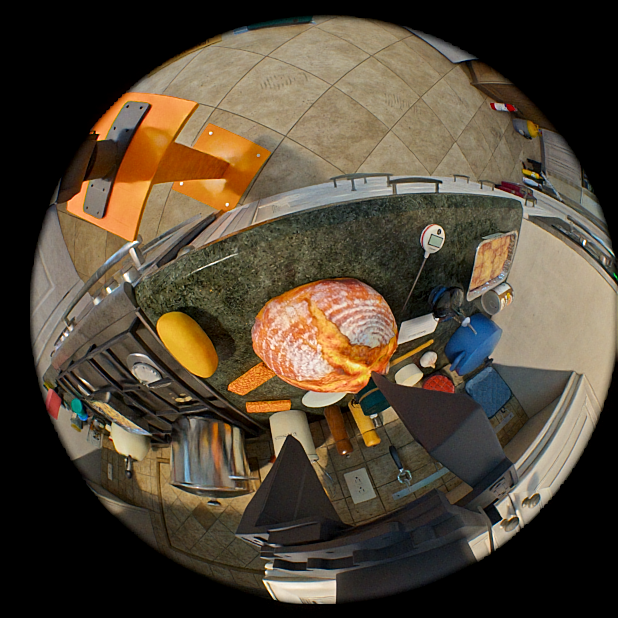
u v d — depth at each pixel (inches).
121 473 12.68
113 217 5.89
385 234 10.57
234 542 9.64
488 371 22.23
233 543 9.45
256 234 9.01
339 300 9.60
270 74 16.97
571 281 7.74
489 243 11.80
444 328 19.26
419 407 2.33
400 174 39.56
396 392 3.07
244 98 20.03
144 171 5.45
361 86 22.41
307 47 12.04
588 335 5.46
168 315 8.35
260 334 10.10
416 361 21.87
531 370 15.30
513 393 18.80
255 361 14.08
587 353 5.40
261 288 10.61
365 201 9.52
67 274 17.81
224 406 17.74
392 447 18.71
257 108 22.72
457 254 13.07
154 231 31.30
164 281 8.49
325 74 19.27
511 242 12.42
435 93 22.49
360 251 10.88
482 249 11.95
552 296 11.09
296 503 2.74
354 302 9.77
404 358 19.49
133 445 13.00
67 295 18.03
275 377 15.94
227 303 10.52
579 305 6.90
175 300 9.26
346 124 29.37
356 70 18.75
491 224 12.03
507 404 18.14
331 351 9.46
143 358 10.95
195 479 9.50
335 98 24.40
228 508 14.37
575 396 5.07
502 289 16.11
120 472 12.75
